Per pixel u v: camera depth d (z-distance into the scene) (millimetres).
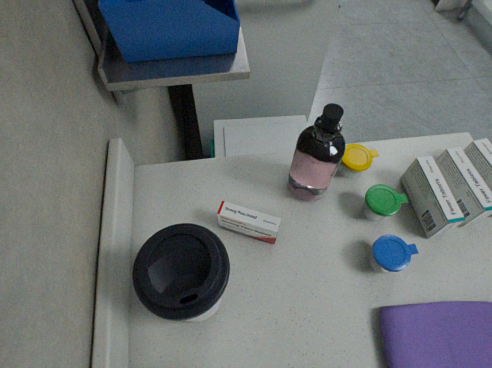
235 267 434
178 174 506
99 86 444
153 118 843
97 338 323
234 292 417
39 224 258
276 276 429
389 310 391
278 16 925
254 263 437
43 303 250
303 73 1127
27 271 235
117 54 453
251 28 945
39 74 282
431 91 1892
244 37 968
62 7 346
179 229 316
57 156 303
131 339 387
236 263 436
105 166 437
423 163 455
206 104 1179
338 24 2204
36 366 237
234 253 443
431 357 368
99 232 389
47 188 278
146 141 723
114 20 380
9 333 213
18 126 243
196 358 378
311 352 383
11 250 220
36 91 274
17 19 263
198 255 311
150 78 428
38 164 267
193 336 390
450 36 2169
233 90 1142
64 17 347
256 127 1050
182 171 509
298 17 937
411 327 379
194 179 502
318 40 1018
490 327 388
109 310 338
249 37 970
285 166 518
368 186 501
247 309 407
